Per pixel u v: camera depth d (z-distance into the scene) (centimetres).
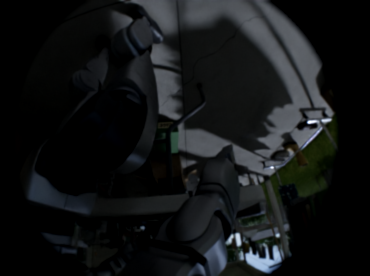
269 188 257.0
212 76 85.4
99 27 56.7
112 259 40.1
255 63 77.9
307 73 81.1
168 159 61.2
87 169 15.9
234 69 81.6
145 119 21.4
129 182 236.6
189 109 107.8
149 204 33.7
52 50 60.1
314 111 115.7
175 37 65.3
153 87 29.3
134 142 17.8
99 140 14.6
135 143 18.6
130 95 22.9
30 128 107.8
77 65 70.8
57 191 14.8
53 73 71.4
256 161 202.9
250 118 120.6
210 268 8.4
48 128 111.0
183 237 9.4
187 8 54.0
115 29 58.9
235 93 97.2
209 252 8.4
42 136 119.3
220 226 10.2
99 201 34.8
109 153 15.7
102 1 47.1
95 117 14.2
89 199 18.6
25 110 89.8
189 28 61.9
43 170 14.6
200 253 8.1
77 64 70.3
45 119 101.6
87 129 13.9
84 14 50.0
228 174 16.7
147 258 7.8
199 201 13.0
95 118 14.2
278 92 96.8
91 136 14.4
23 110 89.3
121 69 27.1
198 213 11.4
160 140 67.3
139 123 19.6
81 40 60.0
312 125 125.6
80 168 15.6
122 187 259.4
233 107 108.5
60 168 15.6
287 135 149.1
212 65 79.2
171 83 88.1
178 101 100.6
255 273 279.9
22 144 104.5
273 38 64.1
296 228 120.5
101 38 59.1
